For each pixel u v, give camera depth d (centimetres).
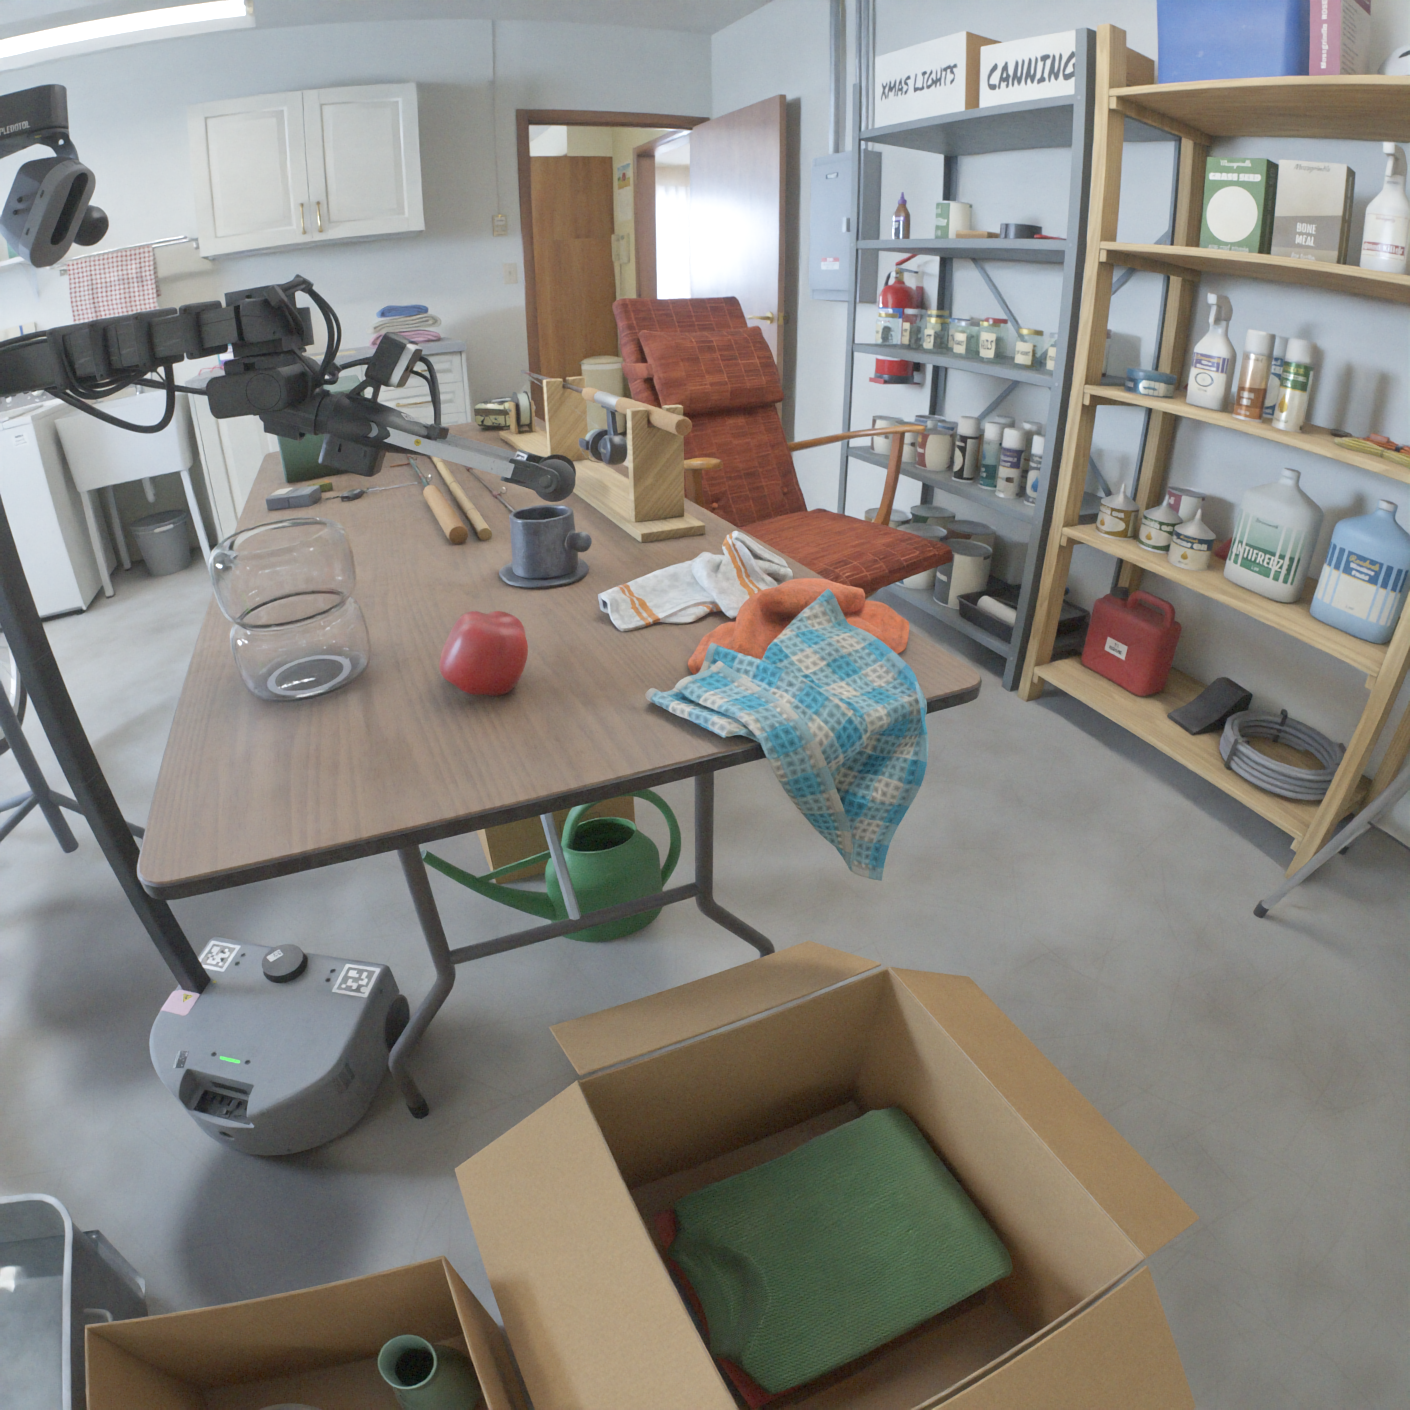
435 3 262.8
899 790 70.0
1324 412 148.7
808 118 290.5
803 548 182.5
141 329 51.5
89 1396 44.7
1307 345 123.7
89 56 226.7
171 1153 95.1
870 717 69.1
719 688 69.7
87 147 248.6
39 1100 98.6
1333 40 85.6
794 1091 99.6
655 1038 85.8
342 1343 68.0
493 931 142.0
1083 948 134.0
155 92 249.7
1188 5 111.5
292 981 109.8
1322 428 145.8
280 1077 94.2
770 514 212.5
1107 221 149.2
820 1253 75.9
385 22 275.2
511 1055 117.5
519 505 131.0
